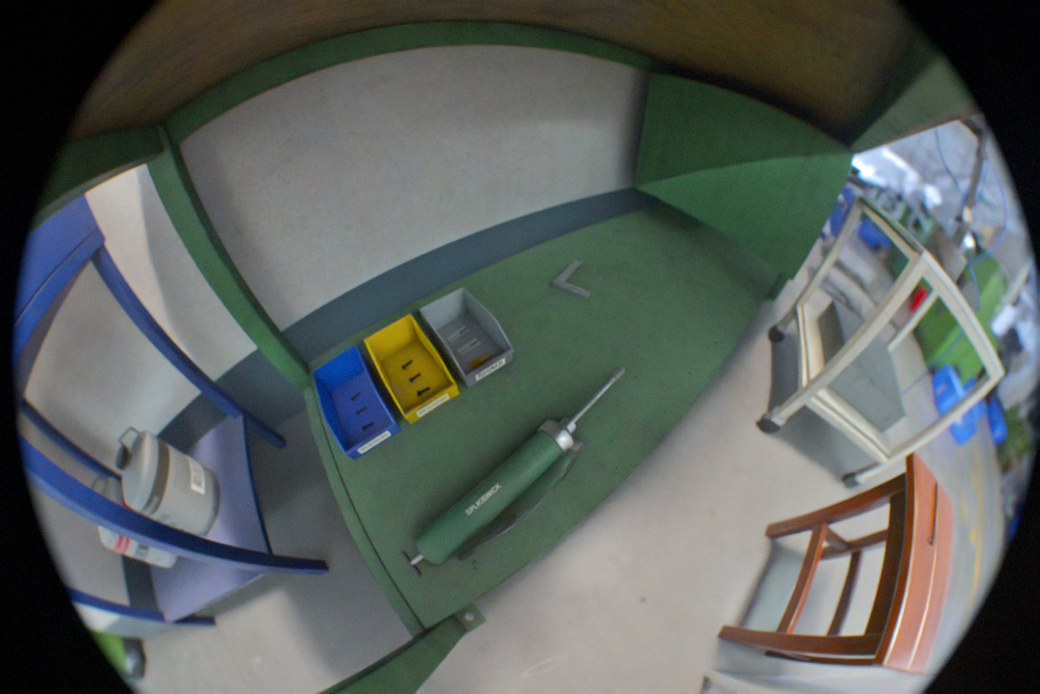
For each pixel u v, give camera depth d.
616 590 0.464
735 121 0.468
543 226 0.890
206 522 0.284
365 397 0.531
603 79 0.585
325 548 0.482
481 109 0.499
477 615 0.431
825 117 0.282
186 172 0.164
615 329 0.651
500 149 0.607
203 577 0.222
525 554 0.377
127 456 0.143
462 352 0.601
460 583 0.345
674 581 0.462
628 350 0.615
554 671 0.356
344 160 0.406
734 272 0.836
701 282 0.782
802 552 0.435
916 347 0.936
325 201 0.435
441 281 0.783
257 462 0.583
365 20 0.165
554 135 0.661
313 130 0.322
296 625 0.341
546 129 0.633
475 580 0.350
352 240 0.533
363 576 0.459
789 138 0.380
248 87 0.151
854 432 0.431
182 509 0.231
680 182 0.723
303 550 0.467
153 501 0.167
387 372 0.569
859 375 0.411
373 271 0.620
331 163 0.392
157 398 0.305
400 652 0.201
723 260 0.878
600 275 0.774
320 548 0.480
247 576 0.266
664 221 1.026
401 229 0.599
